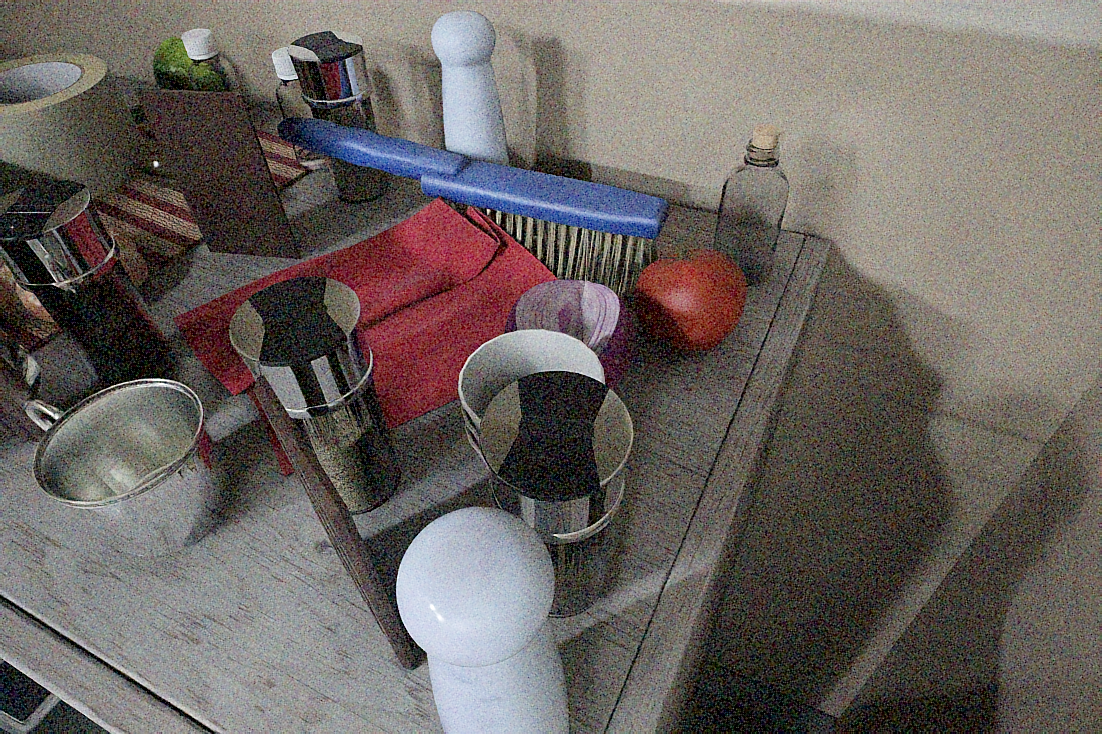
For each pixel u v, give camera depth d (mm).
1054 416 516
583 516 232
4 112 500
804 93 445
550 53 506
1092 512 420
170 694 288
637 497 347
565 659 293
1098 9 354
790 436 653
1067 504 459
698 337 385
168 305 465
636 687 284
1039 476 523
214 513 339
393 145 463
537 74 522
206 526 337
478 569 170
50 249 335
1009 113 401
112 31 707
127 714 286
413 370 412
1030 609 463
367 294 457
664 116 498
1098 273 437
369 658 296
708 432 375
